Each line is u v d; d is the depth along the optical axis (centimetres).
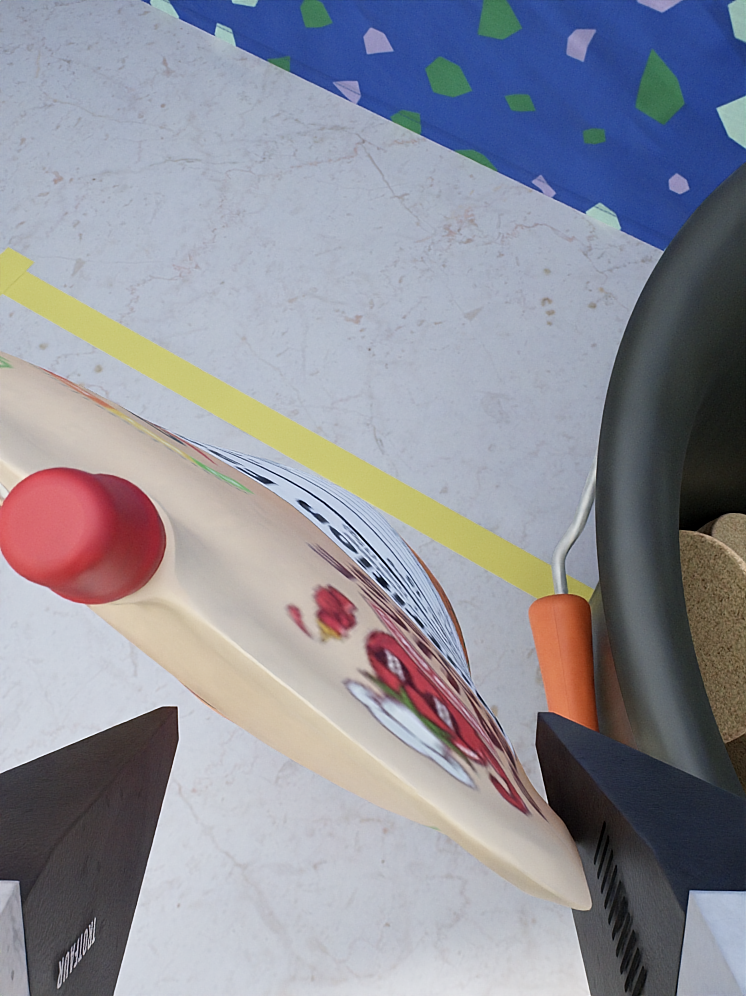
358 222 51.2
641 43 42.0
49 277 48.5
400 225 51.3
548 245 51.3
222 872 36.4
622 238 51.8
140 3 58.0
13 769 10.4
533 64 46.1
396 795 6.7
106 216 50.5
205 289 48.7
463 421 46.0
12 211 50.2
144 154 52.6
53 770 10.4
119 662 39.8
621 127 46.3
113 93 54.5
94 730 38.5
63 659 39.7
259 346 47.3
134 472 7.5
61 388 8.3
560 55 44.8
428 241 50.9
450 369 47.3
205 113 54.2
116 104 54.1
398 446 45.2
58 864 8.3
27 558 5.1
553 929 36.1
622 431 19.0
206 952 35.1
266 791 37.8
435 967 35.3
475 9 45.3
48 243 49.4
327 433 45.3
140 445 8.0
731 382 29.0
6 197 50.6
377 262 50.1
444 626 14.3
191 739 38.5
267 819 37.3
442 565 42.6
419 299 49.2
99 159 52.2
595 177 49.8
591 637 30.9
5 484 6.8
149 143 53.0
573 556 43.1
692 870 8.0
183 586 6.2
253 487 10.3
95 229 50.0
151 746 11.9
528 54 45.8
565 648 30.2
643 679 16.8
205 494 7.9
